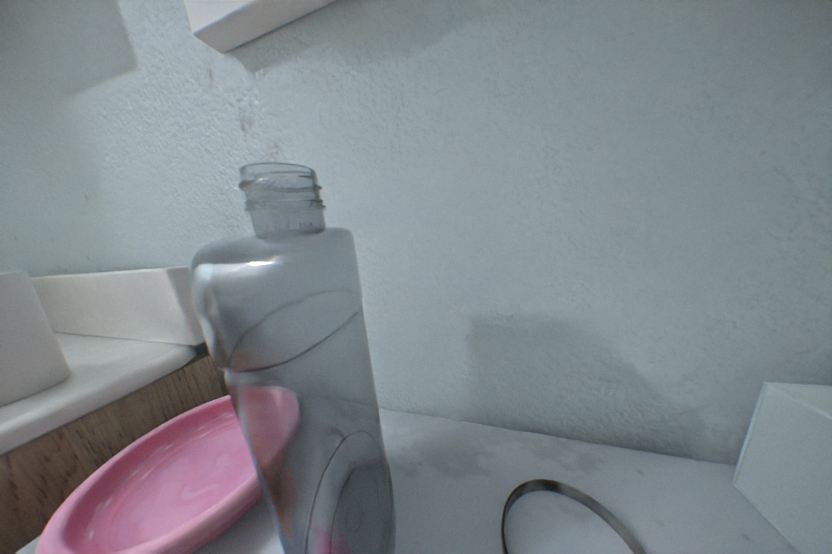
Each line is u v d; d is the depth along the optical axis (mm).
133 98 224
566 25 123
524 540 119
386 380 224
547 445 167
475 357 189
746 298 131
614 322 153
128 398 212
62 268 354
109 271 269
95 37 218
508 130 143
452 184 160
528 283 162
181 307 243
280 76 176
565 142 136
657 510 126
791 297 125
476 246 166
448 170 159
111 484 148
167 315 252
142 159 242
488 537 121
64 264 349
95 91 237
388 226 182
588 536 118
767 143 113
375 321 209
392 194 174
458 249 171
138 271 247
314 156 185
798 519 106
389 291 197
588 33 121
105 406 199
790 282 124
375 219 184
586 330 159
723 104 114
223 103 196
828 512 97
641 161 128
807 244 118
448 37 139
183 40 192
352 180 181
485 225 161
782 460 111
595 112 129
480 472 153
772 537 112
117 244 295
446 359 198
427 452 171
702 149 120
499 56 135
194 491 150
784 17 102
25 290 190
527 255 158
